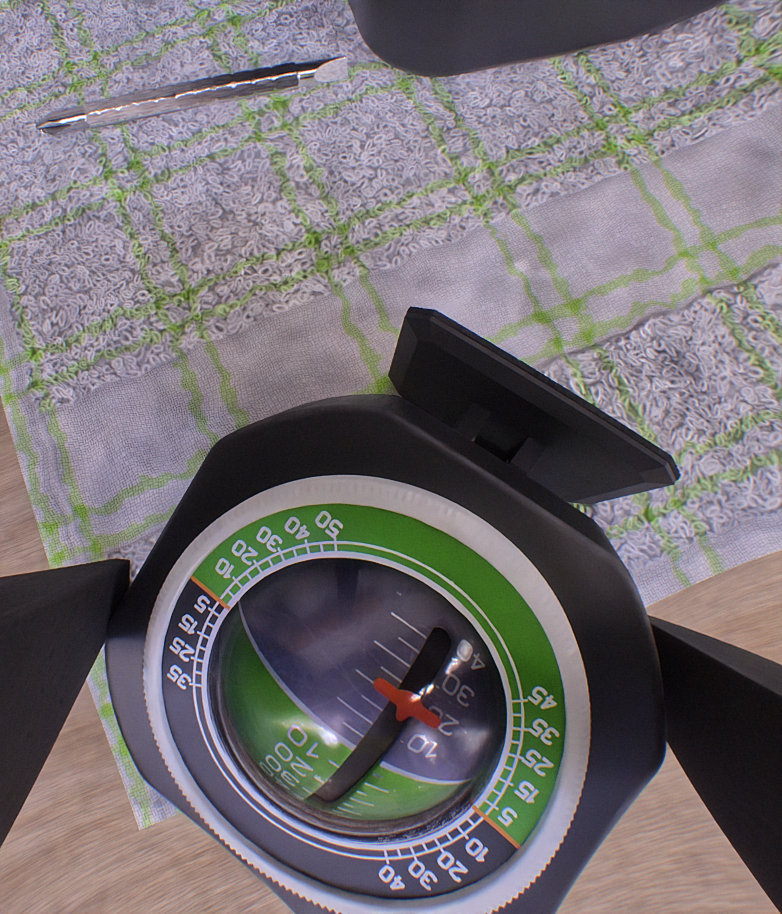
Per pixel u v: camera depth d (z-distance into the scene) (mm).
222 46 162
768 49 148
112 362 141
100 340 143
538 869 72
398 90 154
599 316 135
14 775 67
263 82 151
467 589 74
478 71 154
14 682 66
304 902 86
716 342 131
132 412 138
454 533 72
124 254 148
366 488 76
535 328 135
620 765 73
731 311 133
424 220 144
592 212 141
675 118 146
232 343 140
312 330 139
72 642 81
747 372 129
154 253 148
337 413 81
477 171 146
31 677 70
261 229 147
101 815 121
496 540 72
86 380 141
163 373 140
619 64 151
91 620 87
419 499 74
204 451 134
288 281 143
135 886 118
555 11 131
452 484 77
